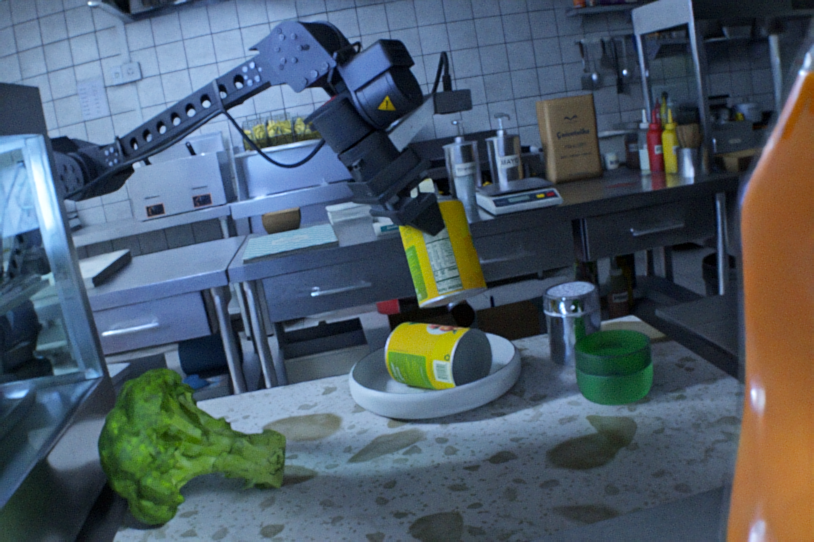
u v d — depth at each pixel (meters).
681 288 2.443
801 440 0.124
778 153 0.125
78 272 0.742
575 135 2.396
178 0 4.328
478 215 2.054
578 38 4.781
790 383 0.133
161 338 1.963
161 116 0.810
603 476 0.577
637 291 2.438
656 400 0.695
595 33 4.782
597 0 4.727
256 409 0.870
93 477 0.667
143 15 4.454
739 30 4.836
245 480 0.637
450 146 2.412
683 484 0.537
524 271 2.022
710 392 0.685
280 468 0.628
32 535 0.508
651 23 2.326
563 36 4.769
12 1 4.326
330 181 4.812
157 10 4.456
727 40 4.545
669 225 1.991
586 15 4.746
